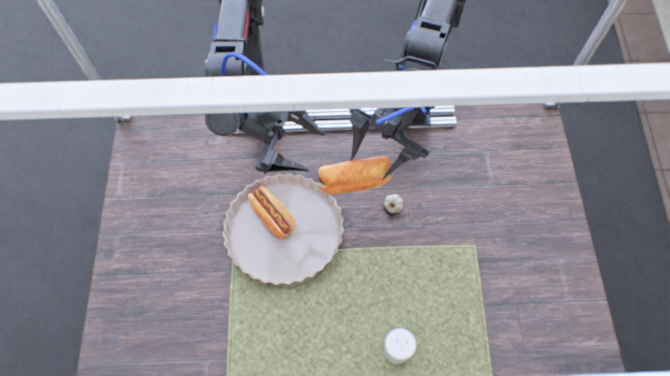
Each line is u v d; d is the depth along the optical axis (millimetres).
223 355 1254
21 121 2529
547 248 1361
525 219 1395
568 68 580
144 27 2766
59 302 2164
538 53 2683
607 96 573
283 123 1052
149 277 1334
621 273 2204
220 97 566
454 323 1278
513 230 1382
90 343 1267
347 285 1319
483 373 1230
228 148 1488
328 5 2823
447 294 1308
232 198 1424
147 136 1506
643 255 2236
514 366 1241
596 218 2307
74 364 2063
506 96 567
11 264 2233
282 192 1424
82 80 2627
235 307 1297
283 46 2710
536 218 1396
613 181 2381
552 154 1475
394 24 2767
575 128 2498
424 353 1250
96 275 1337
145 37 2739
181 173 1456
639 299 2158
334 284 1320
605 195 2353
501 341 1264
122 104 563
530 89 569
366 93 568
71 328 2120
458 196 1423
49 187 2382
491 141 1494
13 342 2099
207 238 1377
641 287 2179
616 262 2224
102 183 2389
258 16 1163
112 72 2646
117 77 2634
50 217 2321
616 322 2120
